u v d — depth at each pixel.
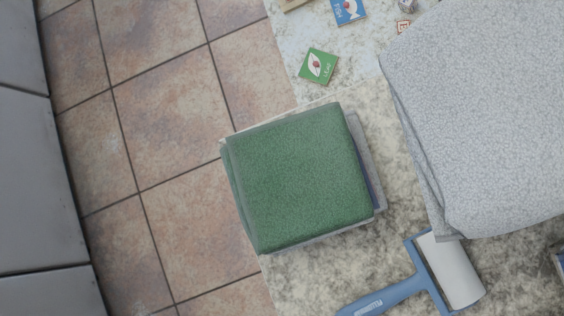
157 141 1.450
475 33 0.352
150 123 1.456
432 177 0.386
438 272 0.507
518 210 0.342
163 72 1.473
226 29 1.488
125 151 1.446
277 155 0.466
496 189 0.344
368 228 0.553
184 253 1.413
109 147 1.447
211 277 1.406
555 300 0.545
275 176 0.464
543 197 0.337
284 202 0.463
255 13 1.494
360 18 0.973
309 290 0.545
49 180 1.312
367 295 0.530
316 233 0.460
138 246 1.414
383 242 0.551
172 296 1.401
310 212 0.464
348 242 0.551
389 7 0.981
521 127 0.345
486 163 0.349
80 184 1.434
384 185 0.558
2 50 1.267
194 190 1.434
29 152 1.266
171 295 1.401
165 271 1.407
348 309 0.527
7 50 1.288
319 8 0.981
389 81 0.391
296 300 0.544
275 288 0.545
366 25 0.977
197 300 1.398
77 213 1.389
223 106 1.462
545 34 0.348
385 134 0.565
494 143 0.347
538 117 0.347
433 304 0.544
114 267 1.406
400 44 0.375
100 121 1.456
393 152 0.562
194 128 1.454
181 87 1.468
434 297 0.520
